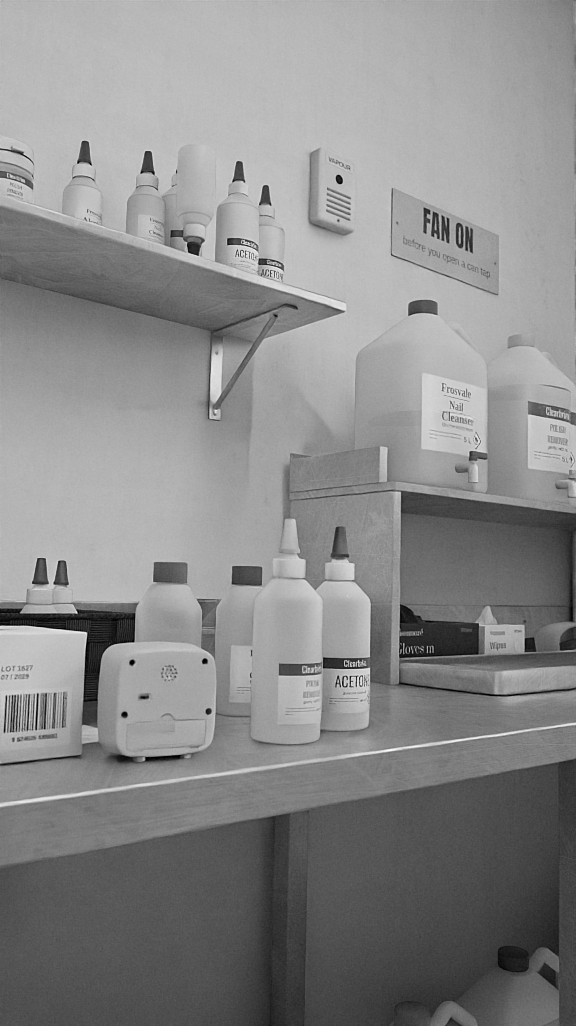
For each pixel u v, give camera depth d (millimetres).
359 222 1470
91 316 1139
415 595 1510
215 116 1287
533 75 1830
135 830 527
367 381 1248
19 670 586
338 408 1416
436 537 1553
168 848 1170
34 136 1101
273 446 1324
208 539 1238
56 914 1065
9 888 1030
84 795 507
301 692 678
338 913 1358
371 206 1491
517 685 1049
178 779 549
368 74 1504
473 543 1619
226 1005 1216
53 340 1103
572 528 1723
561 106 1893
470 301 1652
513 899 1639
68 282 1069
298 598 685
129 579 1154
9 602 1034
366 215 1482
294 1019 1218
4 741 577
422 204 1572
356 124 1478
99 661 907
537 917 1684
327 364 1405
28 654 591
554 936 1716
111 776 549
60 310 1111
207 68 1282
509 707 933
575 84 1924
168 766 583
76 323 1124
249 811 582
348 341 1439
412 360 1201
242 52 1326
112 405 1152
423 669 1116
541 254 1813
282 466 1333
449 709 906
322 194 1380
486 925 1585
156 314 1186
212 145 1280
